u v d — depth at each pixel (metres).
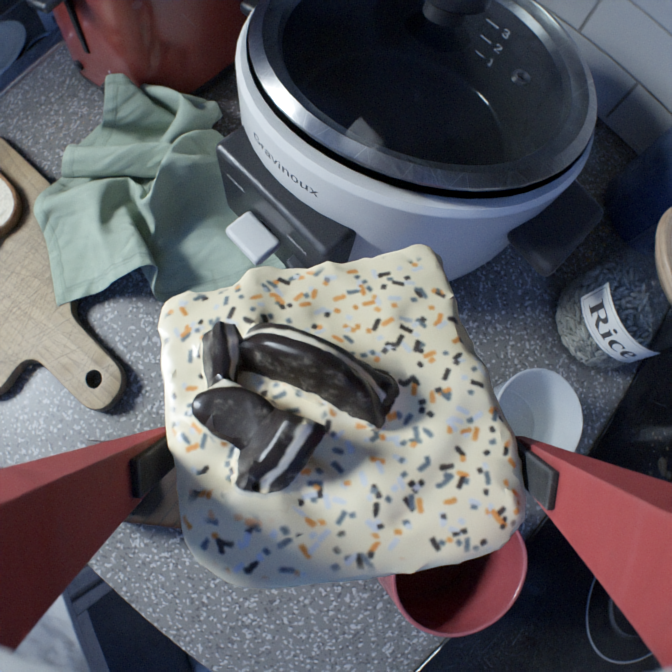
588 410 0.388
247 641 0.332
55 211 0.339
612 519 0.073
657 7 0.286
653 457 0.381
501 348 0.389
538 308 0.398
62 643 0.424
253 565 0.098
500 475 0.107
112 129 0.365
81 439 0.346
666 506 0.060
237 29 0.360
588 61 0.399
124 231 0.338
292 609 0.340
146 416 0.354
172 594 0.333
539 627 0.347
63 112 0.391
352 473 0.106
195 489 0.104
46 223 0.344
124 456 0.095
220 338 0.108
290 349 0.105
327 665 0.334
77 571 0.071
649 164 0.346
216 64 0.379
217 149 0.282
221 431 0.106
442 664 0.336
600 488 0.078
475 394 0.116
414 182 0.229
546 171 0.235
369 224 0.266
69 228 0.349
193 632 0.329
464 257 0.308
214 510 0.101
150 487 0.104
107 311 0.364
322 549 0.099
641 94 0.382
